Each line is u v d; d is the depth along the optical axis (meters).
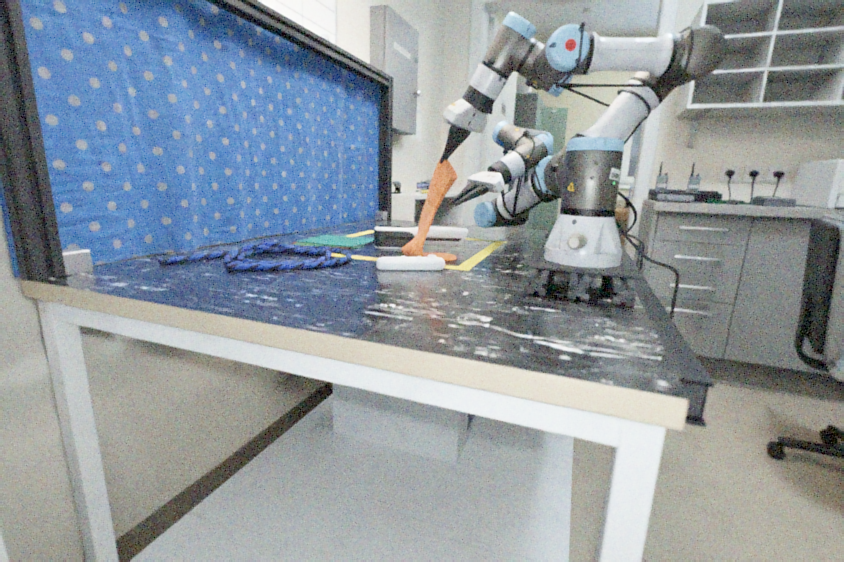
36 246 0.610
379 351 0.428
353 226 1.457
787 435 1.688
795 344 1.459
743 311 1.980
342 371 0.462
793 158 2.197
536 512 0.951
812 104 1.897
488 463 1.112
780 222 1.860
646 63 0.670
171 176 0.851
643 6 3.893
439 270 0.786
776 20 1.886
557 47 0.644
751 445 1.613
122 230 0.779
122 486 1.014
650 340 0.462
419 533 0.884
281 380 1.537
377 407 1.152
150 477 1.081
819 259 1.334
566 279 0.747
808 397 2.009
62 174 0.683
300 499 0.966
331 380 0.470
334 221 1.434
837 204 1.839
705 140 2.318
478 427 1.274
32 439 0.829
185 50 0.854
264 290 0.609
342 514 0.927
